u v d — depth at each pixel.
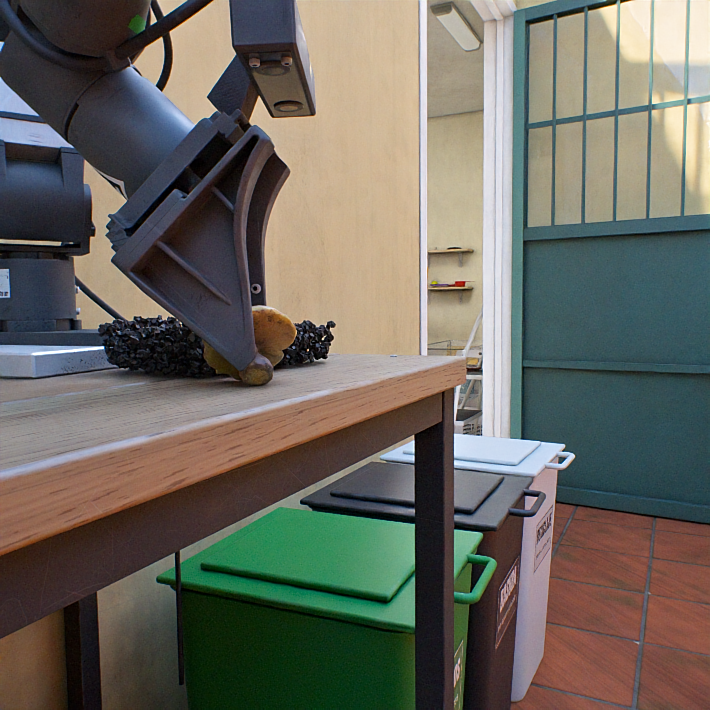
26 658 0.742
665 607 1.798
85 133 0.339
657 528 2.434
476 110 5.803
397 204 1.679
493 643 1.050
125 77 0.340
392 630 0.687
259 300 0.395
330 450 0.366
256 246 0.393
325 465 0.361
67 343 0.487
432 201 6.070
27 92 0.342
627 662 1.525
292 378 0.402
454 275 6.027
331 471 0.367
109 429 0.237
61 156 0.503
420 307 1.839
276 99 0.378
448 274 6.053
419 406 0.491
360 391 0.376
